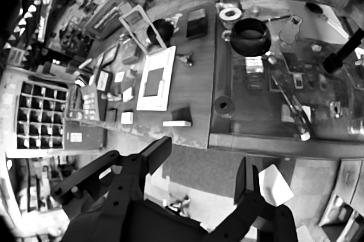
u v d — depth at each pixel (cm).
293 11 20.1
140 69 44.9
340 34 13.0
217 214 111.7
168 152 11.5
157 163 9.8
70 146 144.6
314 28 17.6
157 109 37.4
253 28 24.9
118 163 7.7
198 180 125.1
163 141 10.4
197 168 126.8
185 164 133.4
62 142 135.0
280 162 91.4
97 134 195.1
